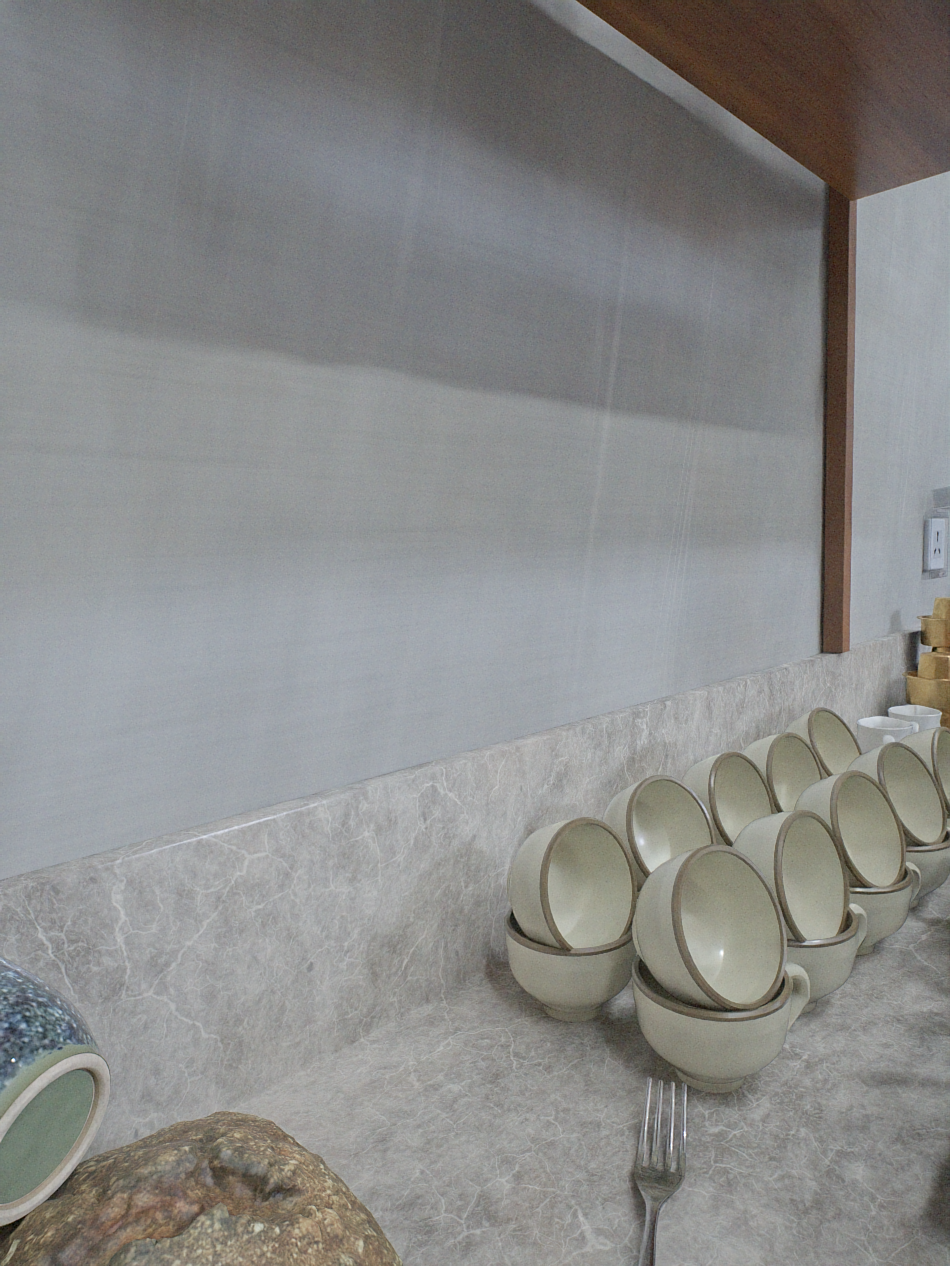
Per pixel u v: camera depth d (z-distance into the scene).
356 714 0.544
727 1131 0.440
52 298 0.398
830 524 1.053
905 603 1.314
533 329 0.647
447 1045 0.524
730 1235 0.373
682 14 0.632
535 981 0.528
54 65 0.392
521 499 0.648
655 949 0.458
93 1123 0.321
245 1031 0.472
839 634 1.059
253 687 0.488
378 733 0.558
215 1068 0.460
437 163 0.567
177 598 0.452
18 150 0.384
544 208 0.648
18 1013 0.303
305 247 0.496
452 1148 0.434
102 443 0.419
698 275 0.816
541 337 0.654
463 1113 0.460
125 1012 0.421
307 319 0.500
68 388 0.405
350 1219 0.319
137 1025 0.426
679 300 0.794
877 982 0.582
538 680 0.675
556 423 0.673
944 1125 0.438
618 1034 0.530
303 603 0.510
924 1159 0.415
